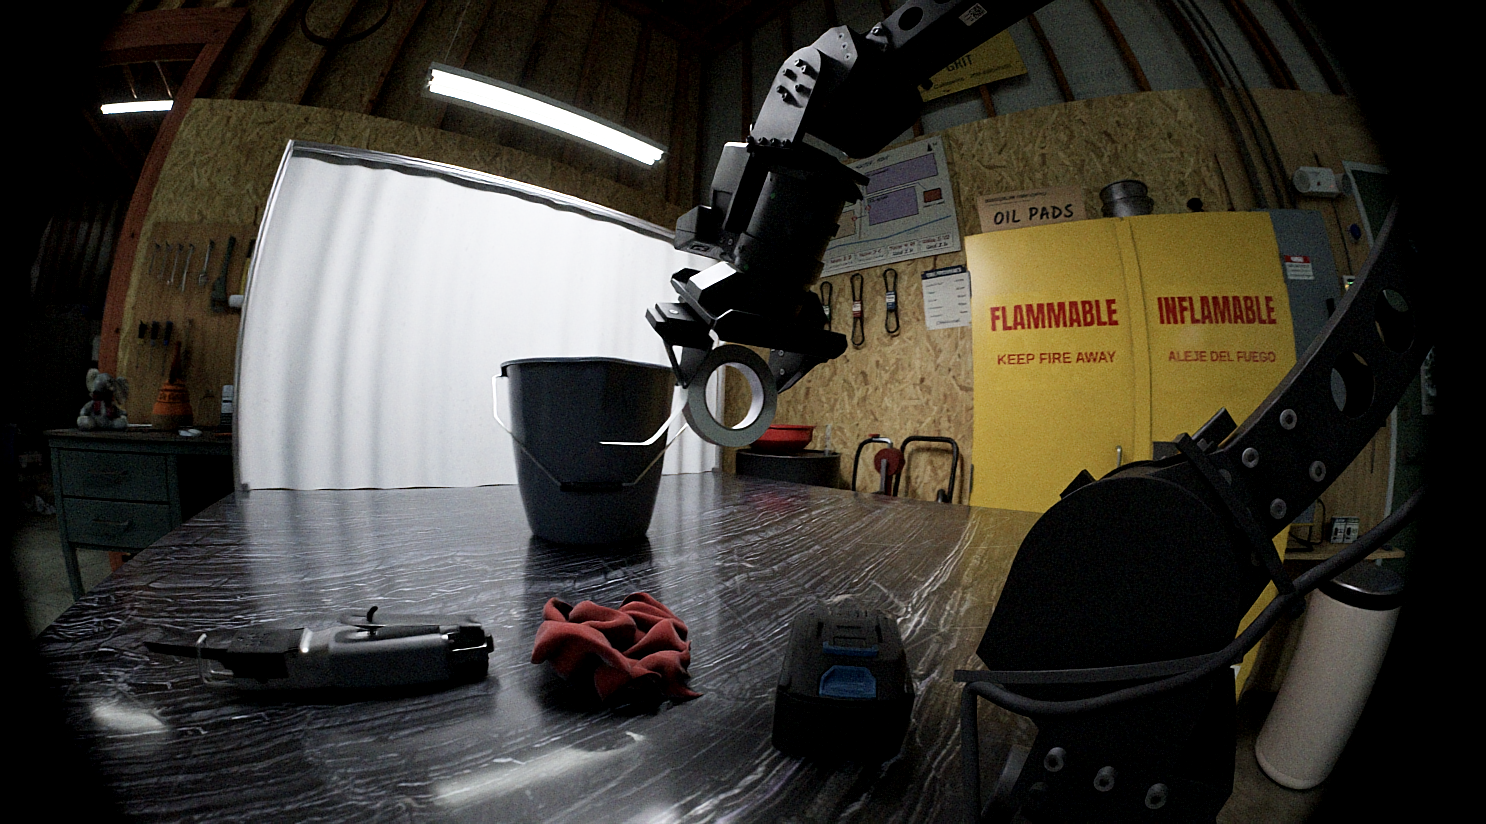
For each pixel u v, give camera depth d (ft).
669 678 0.840
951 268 5.271
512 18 5.855
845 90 0.644
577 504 1.865
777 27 7.906
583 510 1.876
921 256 5.581
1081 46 3.294
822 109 0.665
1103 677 0.216
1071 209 3.094
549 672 0.887
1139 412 2.552
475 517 2.280
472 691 0.744
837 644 0.743
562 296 3.793
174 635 0.396
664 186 8.996
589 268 4.011
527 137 6.631
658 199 8.339
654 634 0.986
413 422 2.939
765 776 0.588
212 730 0.262
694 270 1.019
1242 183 1.885
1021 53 4.088
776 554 1.974
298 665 0.511
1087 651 0.254
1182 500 0.201
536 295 3.645
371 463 2.685
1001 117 4.405
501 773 0.520
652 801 0.518
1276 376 1.445
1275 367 1.450
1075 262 2.968
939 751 0.594
